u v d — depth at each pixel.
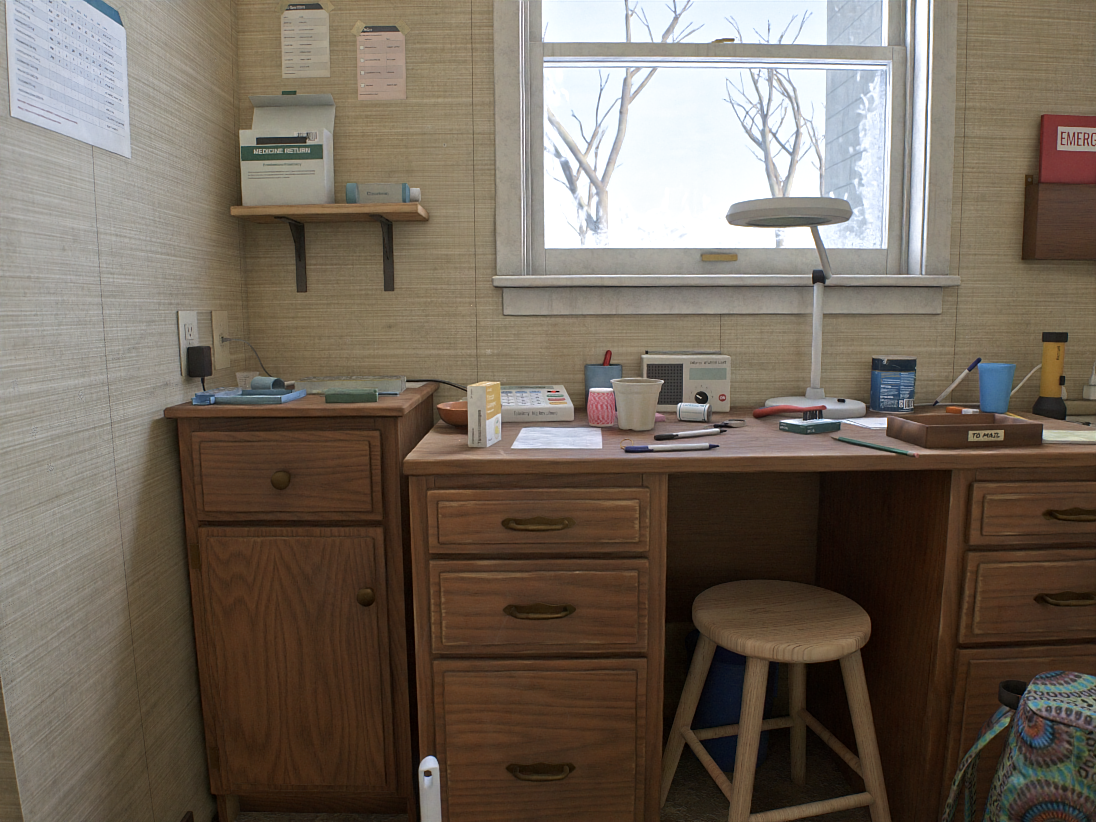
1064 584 1.114
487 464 1.085
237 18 1.544
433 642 1.125
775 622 1.215
